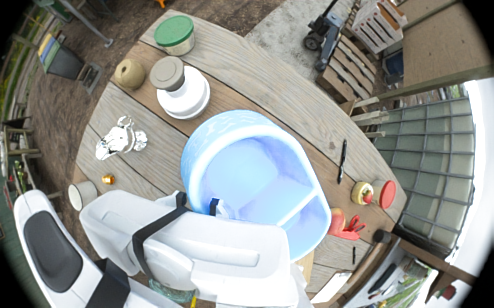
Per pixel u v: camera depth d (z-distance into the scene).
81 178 0.296
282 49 1.165
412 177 0.527
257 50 0.352
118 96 0.310
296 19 1.173
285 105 0.366
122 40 0.966
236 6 1.099
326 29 0.878
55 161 0.871
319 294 0.415
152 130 0.329
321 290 0.414
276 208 0.215
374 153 0.412
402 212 0.485
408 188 0.514
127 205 0.111
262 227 0.126
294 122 0.370
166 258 0.070
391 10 0.599
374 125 1.059
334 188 0.392
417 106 0.597
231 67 0.346
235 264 0.085
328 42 0.905
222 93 0.347
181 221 0.115
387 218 0.446
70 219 0.918
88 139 0.299
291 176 0.239
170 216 0.110
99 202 0.094
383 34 0.839
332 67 1.082
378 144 0.943
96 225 0.064
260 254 0.095
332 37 0.848
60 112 0.863
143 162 0.329
